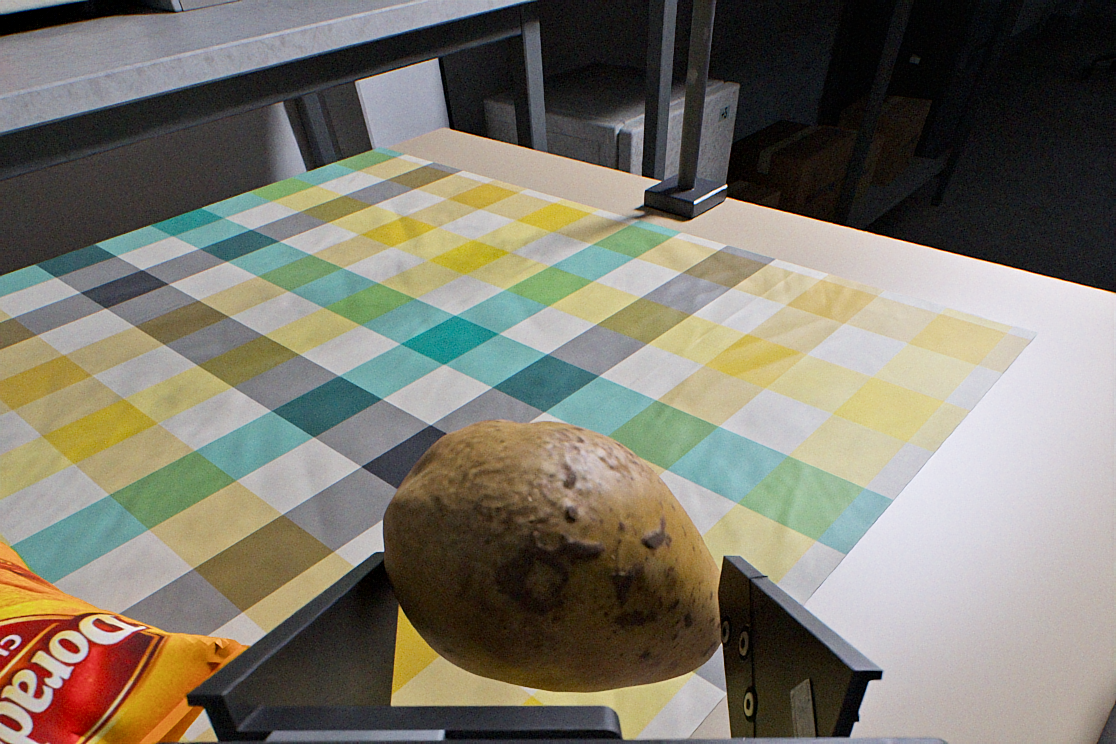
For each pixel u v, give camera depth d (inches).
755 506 11.48
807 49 91.98
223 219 20.67
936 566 10.50
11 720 6.46
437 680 9.40
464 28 29.61
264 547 11.25
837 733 3.21
